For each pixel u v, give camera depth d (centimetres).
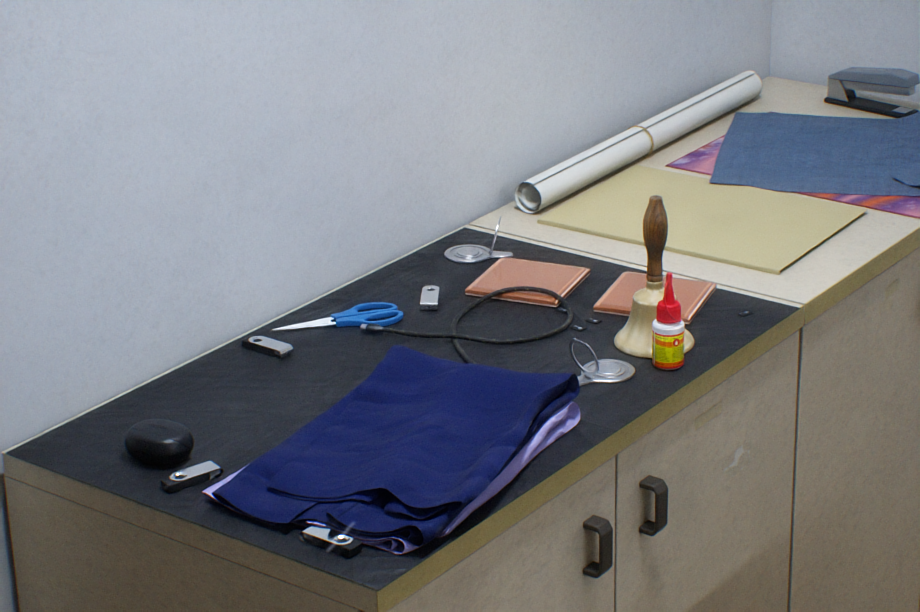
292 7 221.1
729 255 240.9
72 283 203.5
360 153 235.7
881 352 249.1
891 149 275.5
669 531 214.8
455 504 180.8
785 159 272.6
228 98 216.0
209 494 188.2
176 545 187.9
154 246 211.8
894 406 255.8
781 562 238.7
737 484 225.2
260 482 188.3
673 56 287.0
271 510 185.2
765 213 253.4
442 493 184.1
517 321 225.4
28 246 197.8
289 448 193.7
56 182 199.0
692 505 217.7
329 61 227.9
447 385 202.7
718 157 273.9
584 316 226.3
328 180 232.1
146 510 188.9
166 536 188.5
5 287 196.6
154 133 208.3
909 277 251.1
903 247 247.0
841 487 248.0
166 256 213.5
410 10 237.5
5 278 196.3
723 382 217.5
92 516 193.9
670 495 213.3
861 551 257.1
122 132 204.7
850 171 267.8
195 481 191.4
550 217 253.6
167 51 207.3
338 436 196.4
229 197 219.4
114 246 207.1
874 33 298.4
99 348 208.5
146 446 194.2
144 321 212.9
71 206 201.2
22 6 190.9
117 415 205.8
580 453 196.3
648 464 208.1
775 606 240.0
